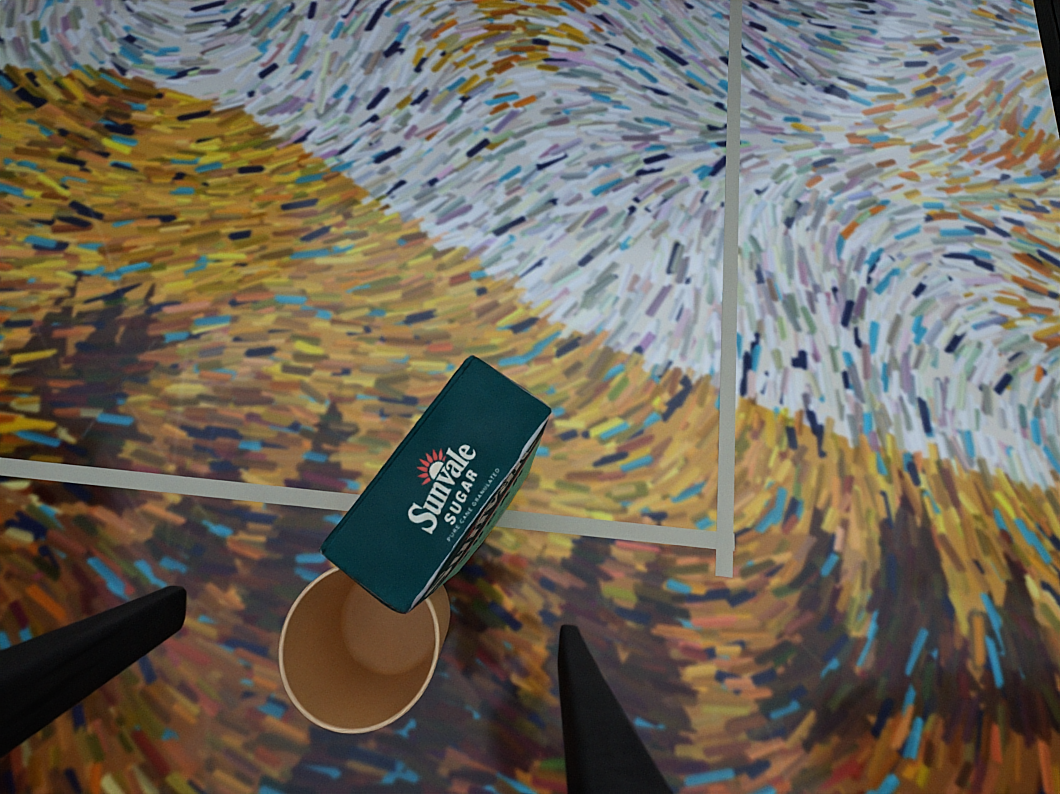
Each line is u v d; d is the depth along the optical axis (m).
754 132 0.430
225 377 0.356
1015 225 0.415
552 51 0.445
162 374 0.355
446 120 0.421
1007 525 0.349
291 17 0.444
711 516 0.343
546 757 0.302
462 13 0.452
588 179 0.411
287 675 0.235
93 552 0.322
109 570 0.320
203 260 0.379
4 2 0.436
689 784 0.301
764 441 0.359
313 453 0.344
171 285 0.373
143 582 0.319
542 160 0.414
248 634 0.313
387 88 0.427
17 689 0.072
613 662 0.317
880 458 0.359
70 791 0.288
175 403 0.350
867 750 0.309
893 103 0.444
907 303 0.392
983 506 0.352
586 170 0.413
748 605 0.329
